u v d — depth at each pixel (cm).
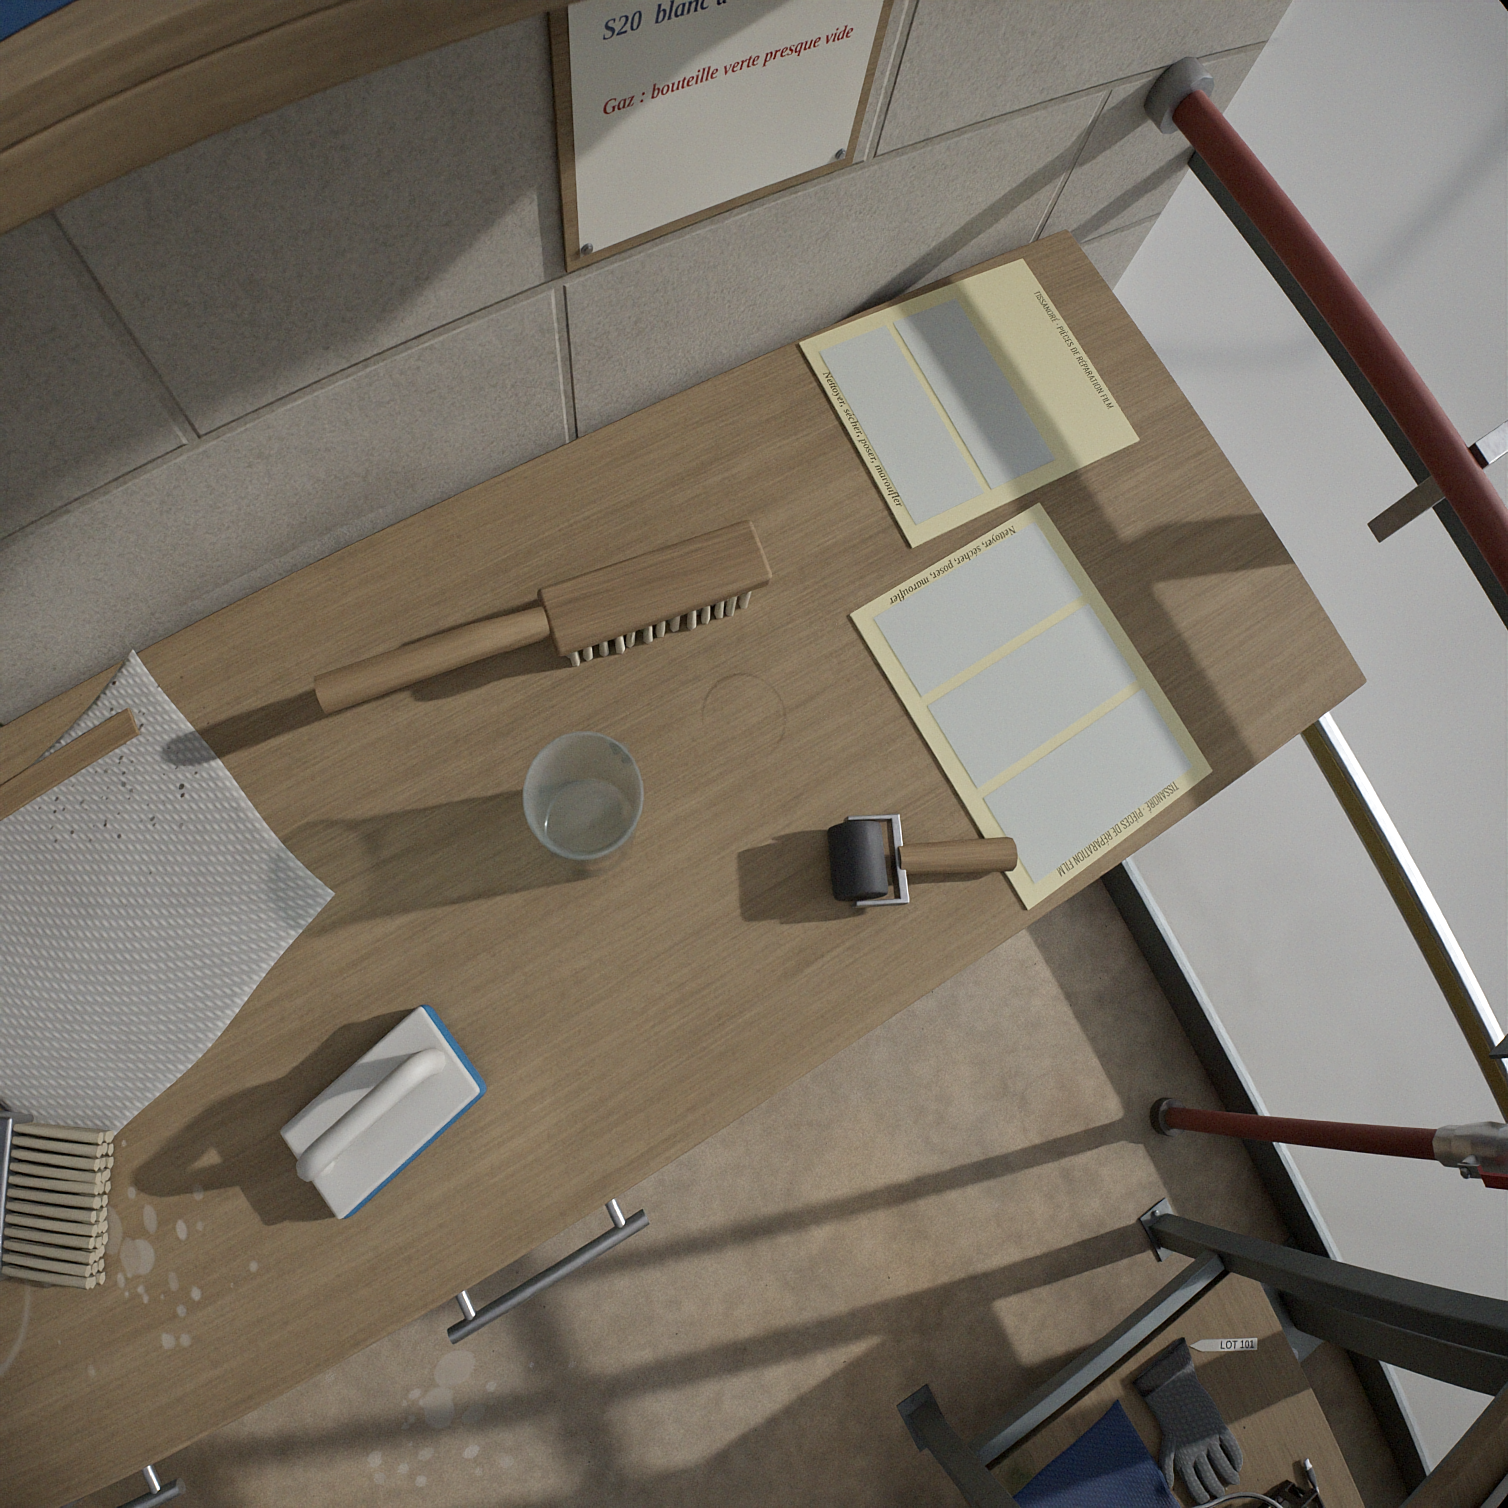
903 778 68.3
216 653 65.8
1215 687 72.9
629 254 60.3
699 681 68.8
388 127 43.1
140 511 55.6
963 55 59.0
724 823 66.1
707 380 75.8
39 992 58.3
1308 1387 123.5
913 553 73.3
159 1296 54.4
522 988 61.8
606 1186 59.1
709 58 48.8
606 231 56.6
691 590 64.5
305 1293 55.5
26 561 53.2
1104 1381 121.9
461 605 68.5
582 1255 65.6
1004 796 68.3
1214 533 76.8
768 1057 62.2
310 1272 55.9
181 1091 57.9
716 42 48.1
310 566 68.2
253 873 62.0
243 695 65.2
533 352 63.7
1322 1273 106.9
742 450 74.3
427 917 62.4
